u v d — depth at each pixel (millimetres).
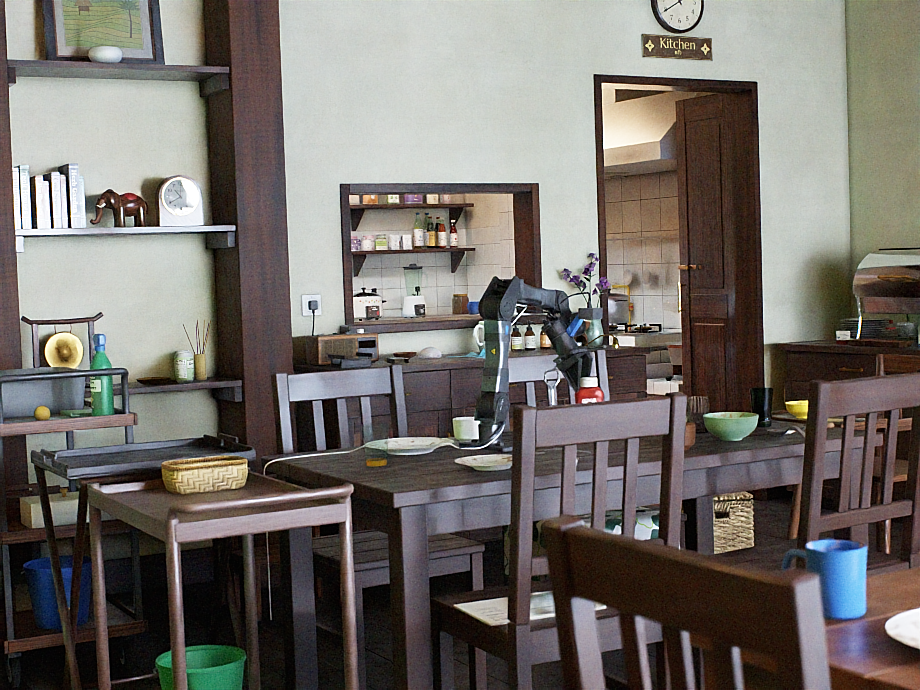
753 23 7021
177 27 5585
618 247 9166
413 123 6113
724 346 7345
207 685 3326
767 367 7141
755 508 6953
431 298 10766
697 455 3581
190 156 5630
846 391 3366
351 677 3112
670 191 8662
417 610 3229
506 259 10382
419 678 3238
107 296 5487
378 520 3317
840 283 7366
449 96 6194
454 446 3806
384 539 4138
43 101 5339
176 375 5414
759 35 7042
